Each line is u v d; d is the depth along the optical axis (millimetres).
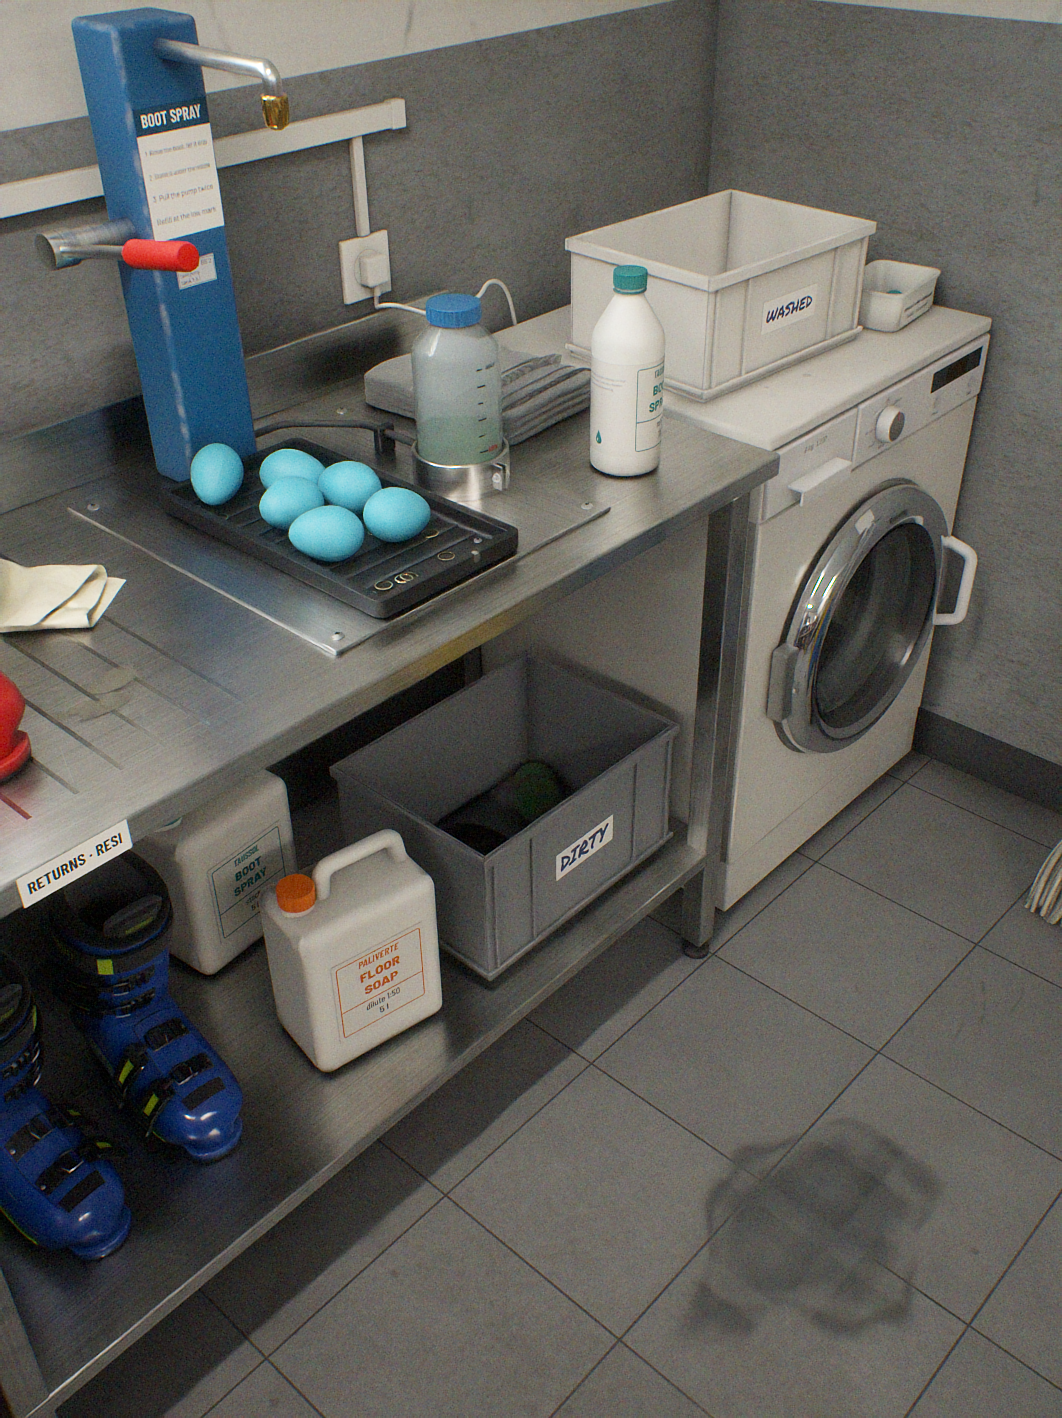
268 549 1464
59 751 1217
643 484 1647
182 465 1619
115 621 1399
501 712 2120
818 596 1990
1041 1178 1850
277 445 1681
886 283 2194
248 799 1804
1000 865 2364
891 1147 1892
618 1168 1869
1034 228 2057
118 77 1375
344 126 1772
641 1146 1897
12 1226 1554
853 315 2033
